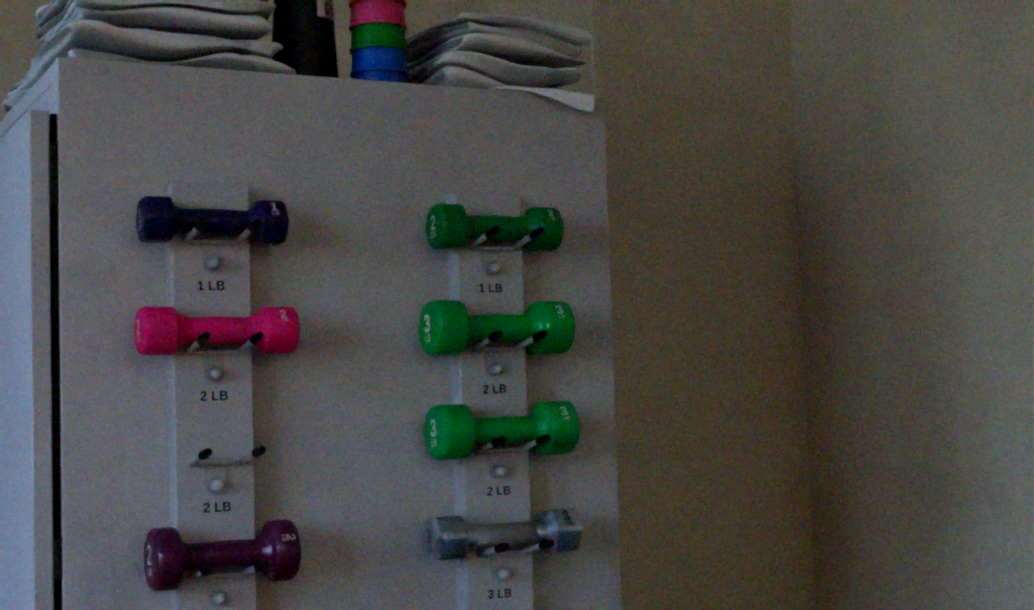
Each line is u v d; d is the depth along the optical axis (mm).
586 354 1737
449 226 1602
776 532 2642
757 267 2667
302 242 1593
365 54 1719
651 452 2540
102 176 1505
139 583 1491
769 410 2655
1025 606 2239
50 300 1475
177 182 1513
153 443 1507
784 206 2704
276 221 1519
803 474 2678
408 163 1655
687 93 2628
